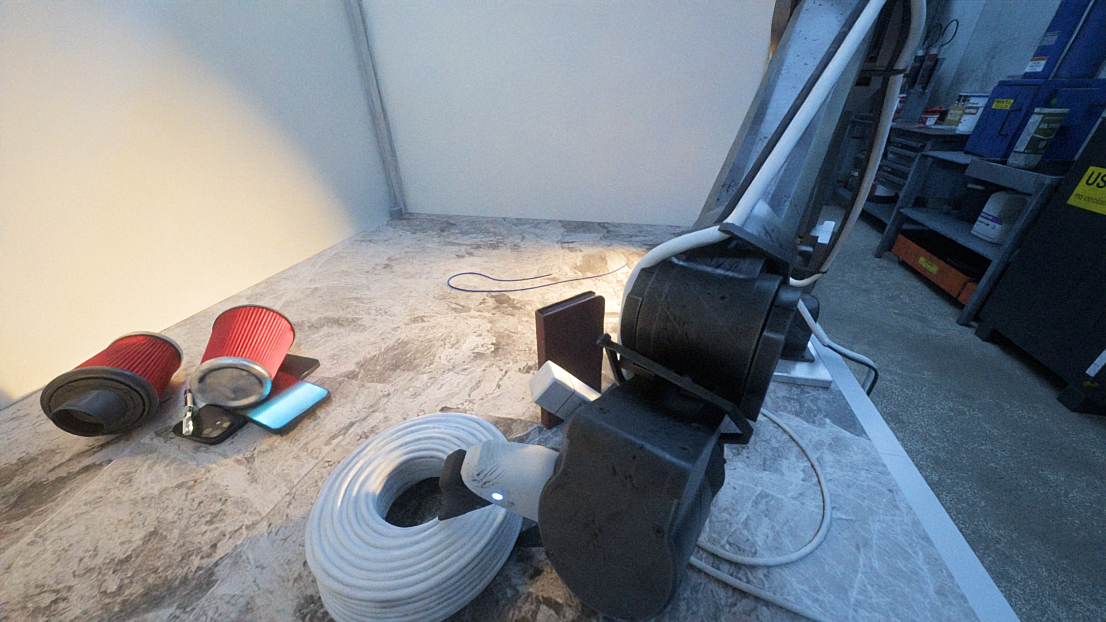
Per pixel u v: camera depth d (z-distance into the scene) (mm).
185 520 351
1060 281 1716
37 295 499
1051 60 2101
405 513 354
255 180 763
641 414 155
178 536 339
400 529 289
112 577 311
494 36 929
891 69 265
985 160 2226
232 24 695
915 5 232
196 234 671
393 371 532
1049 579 1082
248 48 726
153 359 468
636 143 981
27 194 483
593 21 873
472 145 1072
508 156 1066
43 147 492
